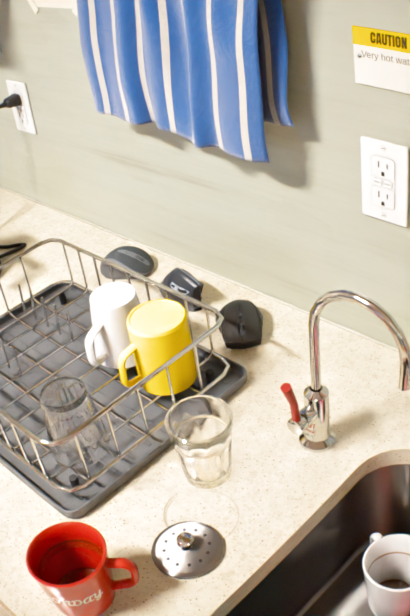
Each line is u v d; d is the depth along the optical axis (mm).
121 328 1024
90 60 1096
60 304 1254
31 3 1242
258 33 890
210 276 1275
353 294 758
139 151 1250
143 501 886
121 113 1110
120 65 1046
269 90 923
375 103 870
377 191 931
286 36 862
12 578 803
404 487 942
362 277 1038
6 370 1121
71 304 1250
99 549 764
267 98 934
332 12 841
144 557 815
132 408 1023
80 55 1226
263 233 1139
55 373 1063
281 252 1132
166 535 830
